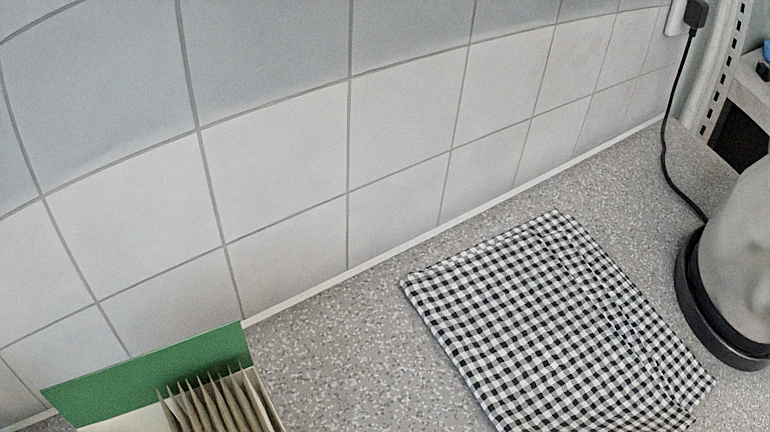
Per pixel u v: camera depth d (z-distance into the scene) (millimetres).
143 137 268
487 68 401
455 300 457
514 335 435
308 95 319
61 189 252
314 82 315
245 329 429
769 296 359
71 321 313
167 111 267
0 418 309
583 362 419
